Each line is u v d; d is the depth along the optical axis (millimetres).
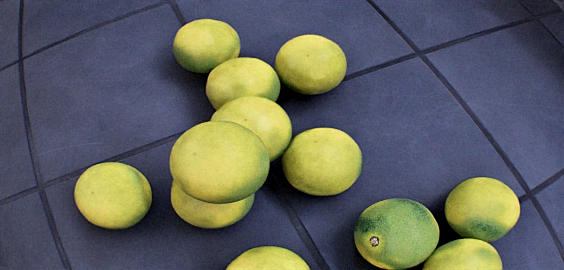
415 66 429
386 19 464
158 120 399
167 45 445
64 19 474
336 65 370
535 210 348
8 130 395
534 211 348
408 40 448
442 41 446
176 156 266
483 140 386
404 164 375
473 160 376
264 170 273
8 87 424
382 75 423
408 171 371
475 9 474
